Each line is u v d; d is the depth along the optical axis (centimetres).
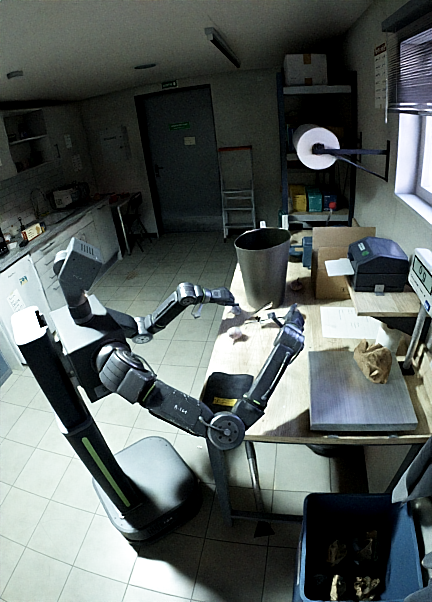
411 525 76.3
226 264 381.1
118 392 78.0
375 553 86.0
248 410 78.6
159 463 146.3
